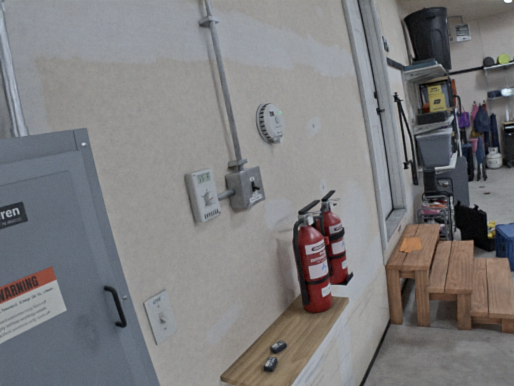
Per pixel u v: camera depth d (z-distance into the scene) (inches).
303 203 55.24
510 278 91.57
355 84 84.18
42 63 23.32
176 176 33.73
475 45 257.18
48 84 23.68
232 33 43.10
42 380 17.87
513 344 73.99
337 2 80.10
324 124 65.00
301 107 57.48
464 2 200.60
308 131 58.89
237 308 39.73
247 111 44.47
